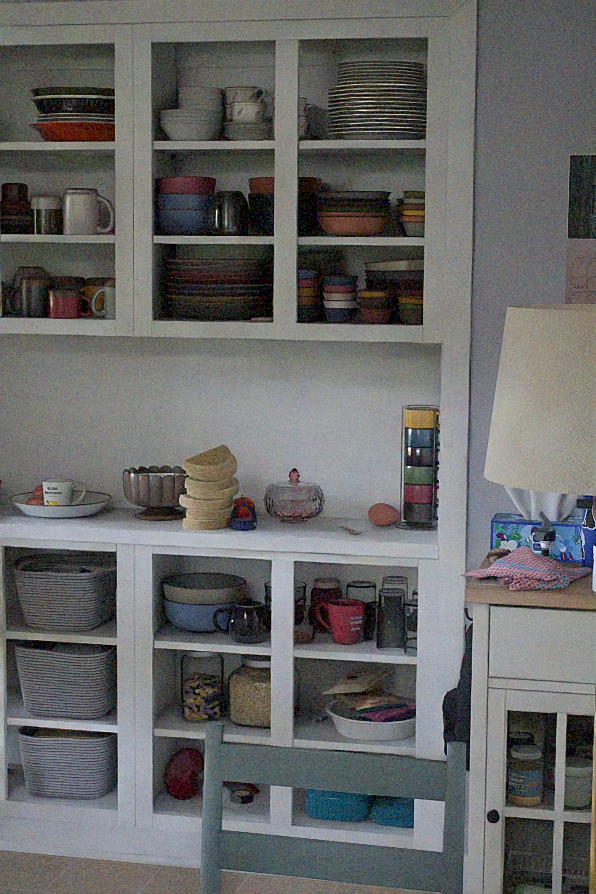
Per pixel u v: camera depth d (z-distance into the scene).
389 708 4.167
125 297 4.102
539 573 3.516
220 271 4.088
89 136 4.144
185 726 4.261
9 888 4.099
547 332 2.113
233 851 2.345
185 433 4.426
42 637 4.280
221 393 4.391
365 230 4.010
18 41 4.087
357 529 4.184
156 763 4.363
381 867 2.291
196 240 4.067
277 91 3.958
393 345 4.274
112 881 4.150
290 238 3.992
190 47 4.286
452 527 3.972
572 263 3.848
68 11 4.035
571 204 3.833
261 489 4.397
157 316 4.236
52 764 4.322
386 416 4.299
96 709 4.303
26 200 4.312
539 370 2.120
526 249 3.875
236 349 4.368
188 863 4.246
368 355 4.291
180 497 4.169
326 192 4.002
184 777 4.423
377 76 3.958
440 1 3.835
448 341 3.922
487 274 3.902
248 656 4.295
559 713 3.511
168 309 4.324
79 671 4.268
